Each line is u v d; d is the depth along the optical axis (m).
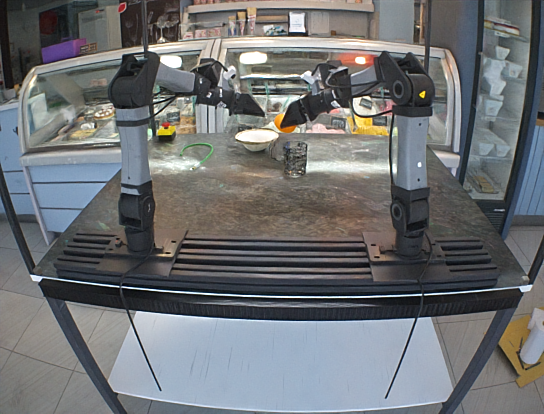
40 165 2.050
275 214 1.100
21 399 1.250
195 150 1.580
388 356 1.327
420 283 0.727
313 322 1.515
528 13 1.671
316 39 1.927
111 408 1.185
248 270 0.813
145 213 0.807
